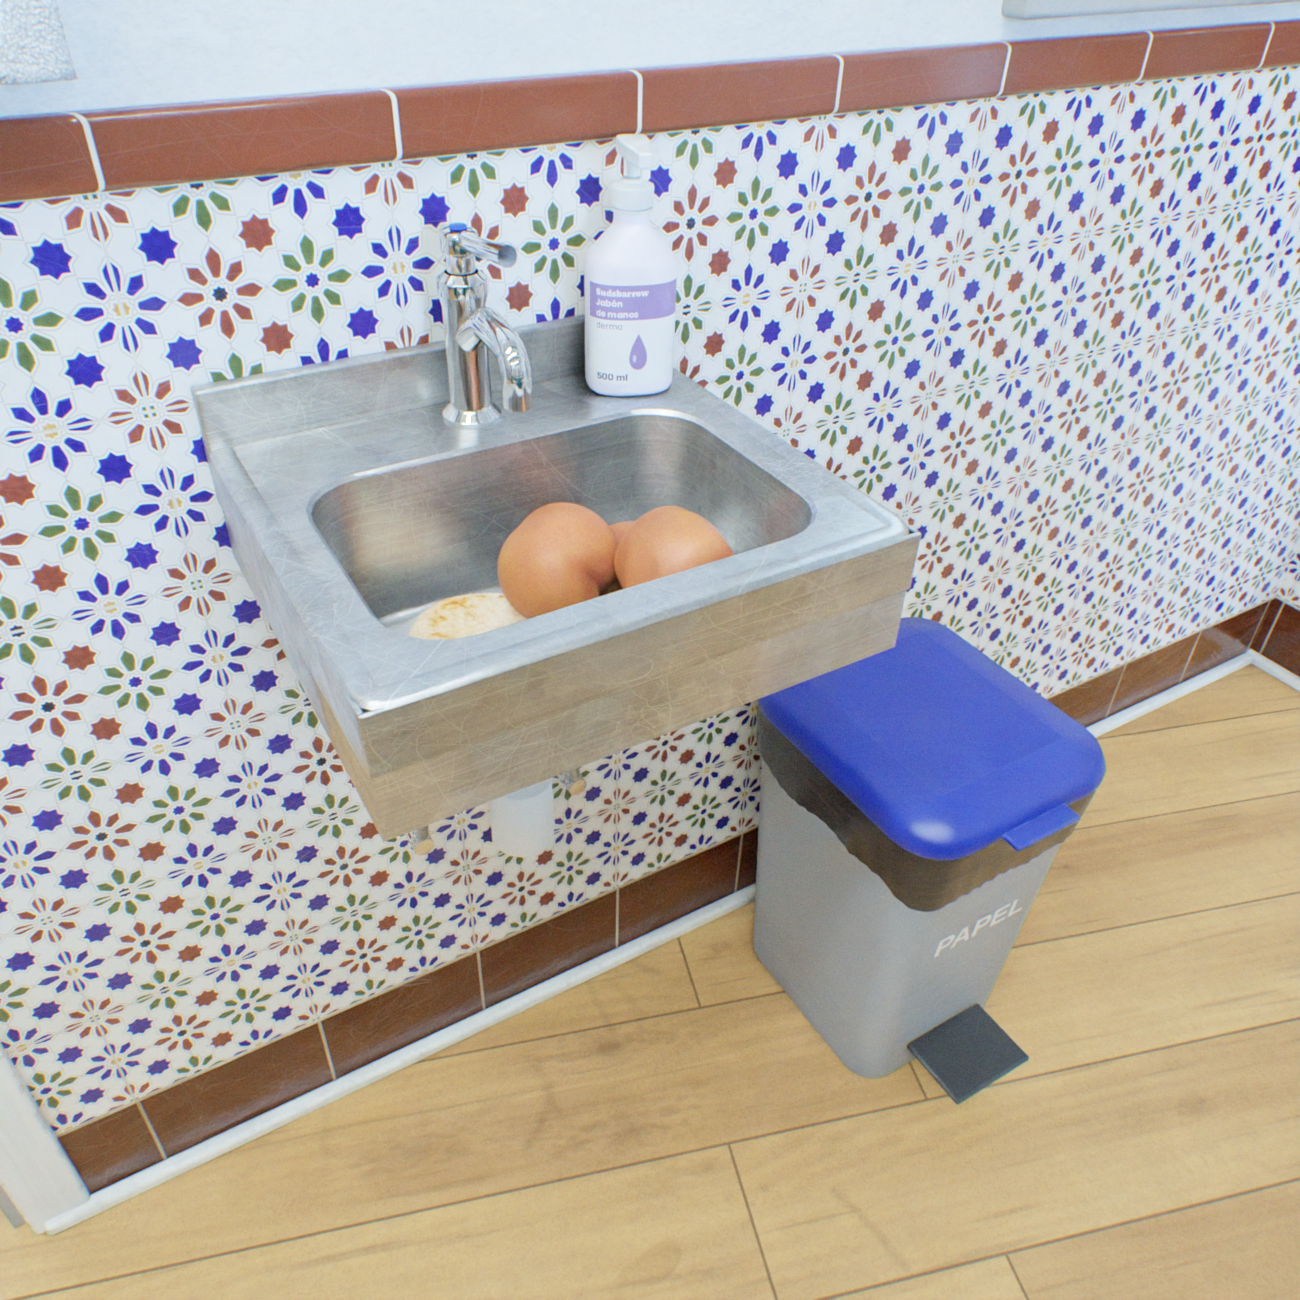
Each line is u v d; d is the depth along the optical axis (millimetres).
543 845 1060
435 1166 1234
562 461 855
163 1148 1207
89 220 689
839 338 1076
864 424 1162
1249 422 1585
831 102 915
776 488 789
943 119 996
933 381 1182
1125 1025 1401
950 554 1375
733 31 851
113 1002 1055
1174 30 1078
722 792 1399
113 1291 1122
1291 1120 1300
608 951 1459
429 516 817
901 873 1068
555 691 625
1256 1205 1217
